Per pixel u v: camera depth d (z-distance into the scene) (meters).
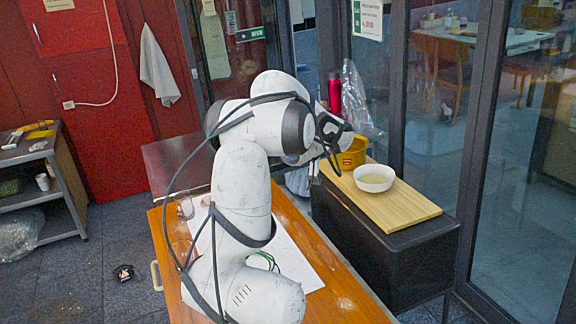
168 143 2.300
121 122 3.137
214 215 0.694
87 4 2.742
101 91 2.993
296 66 3.700
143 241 2.856
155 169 2.031
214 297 0.738
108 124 3.106
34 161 3.093
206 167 1.992
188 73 3.317
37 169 3.064
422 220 1.340
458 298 2.138
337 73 2.318
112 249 2.813
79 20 2.761
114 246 2.841
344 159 1.617
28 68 2.872
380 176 1.522
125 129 3.171
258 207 0.695
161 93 3.069
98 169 3.214
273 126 0.722
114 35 2.880
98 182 3.257
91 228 3.067
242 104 0.721
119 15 2.844
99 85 2.971
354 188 1.529
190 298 0.768
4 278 2.666
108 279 2.550
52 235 2.832
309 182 1.320
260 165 0.691
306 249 1.369
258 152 0.694
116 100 3.059
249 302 0.711
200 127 3.544
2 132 2.930
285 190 1.840
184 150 2.194
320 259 1.319
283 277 0.747
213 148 0.752
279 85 0.803
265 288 0.716
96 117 3.052
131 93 3.080
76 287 2.517
